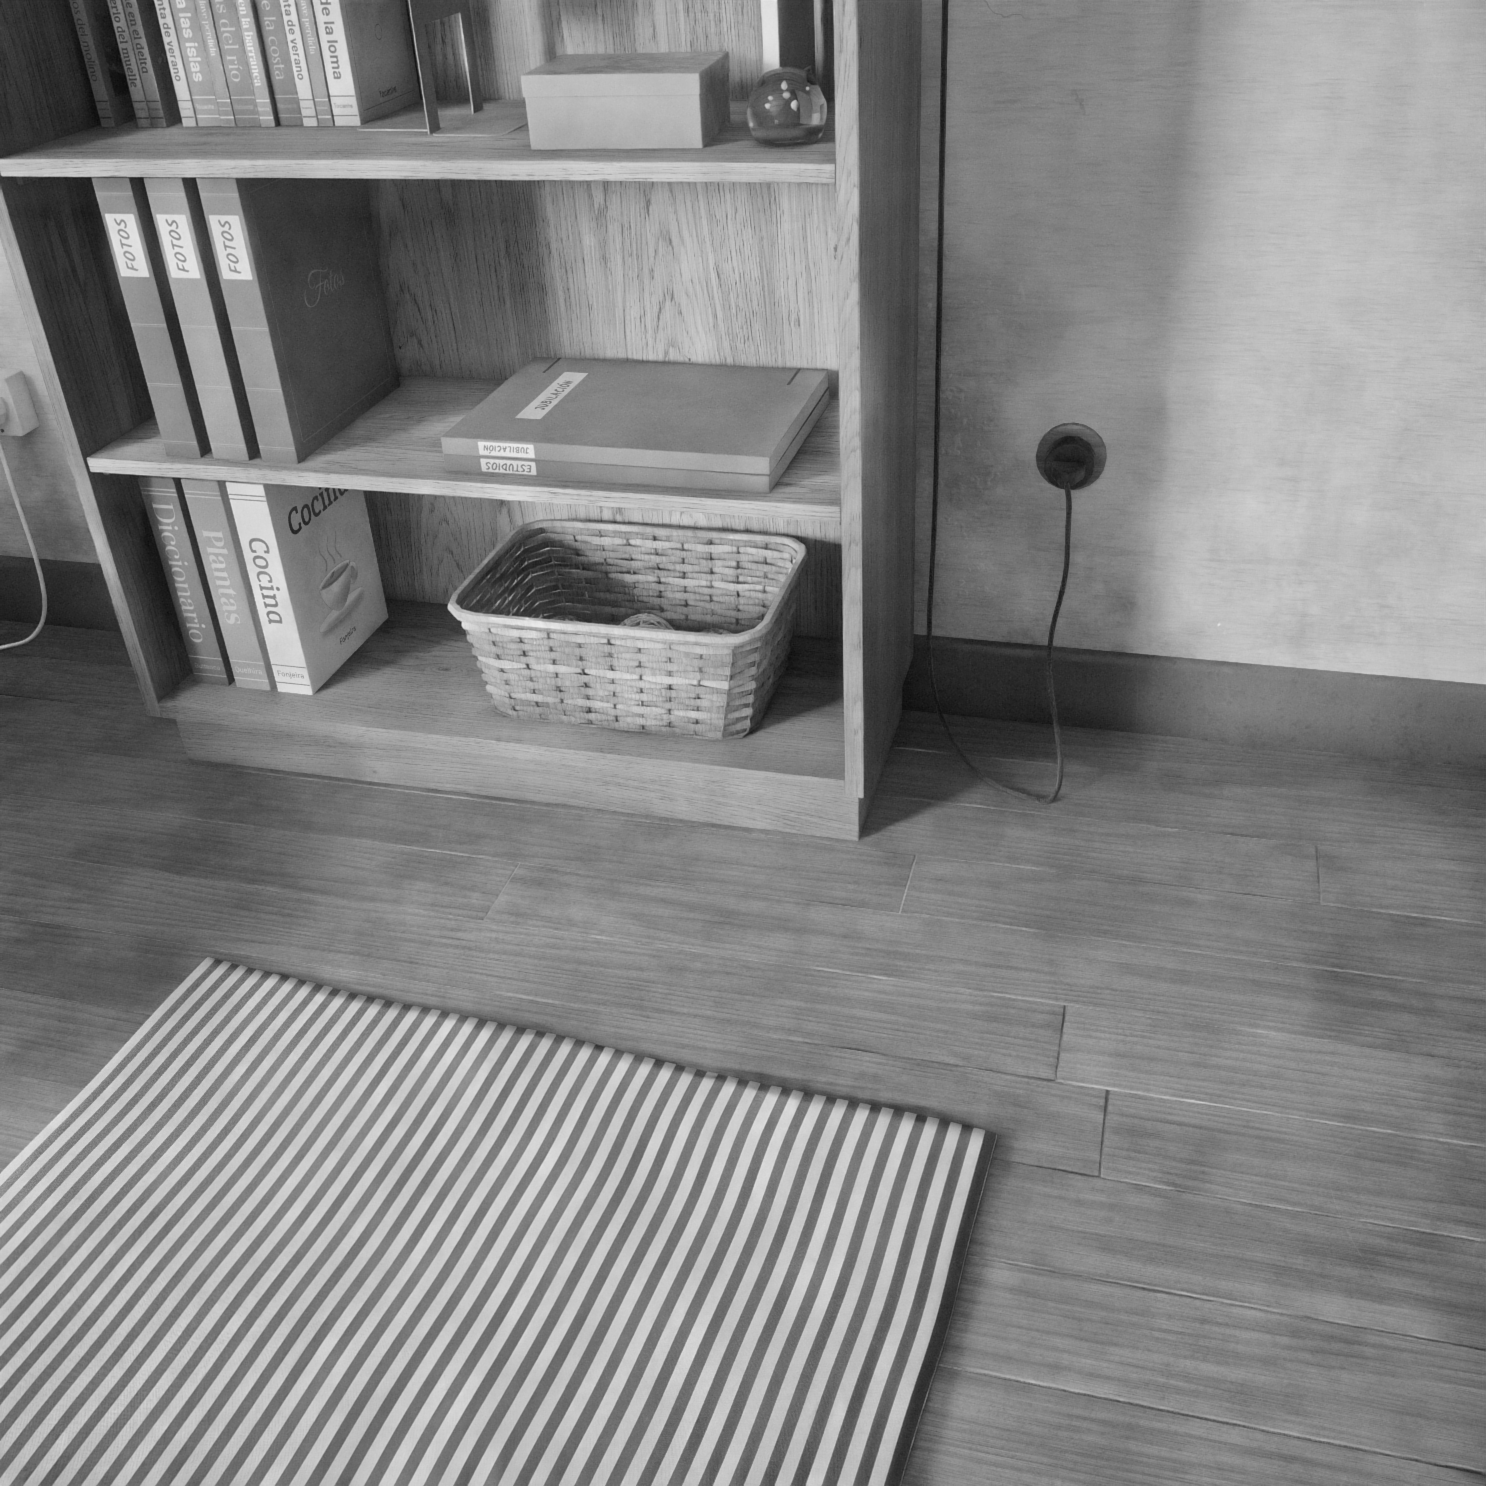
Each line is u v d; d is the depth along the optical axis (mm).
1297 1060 1314
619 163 1258
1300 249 1448
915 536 1723
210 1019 1412
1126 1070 1314
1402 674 1657
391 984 1455
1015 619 1747
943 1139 1247
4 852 1672
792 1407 1048
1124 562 1673
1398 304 1452
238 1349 1111
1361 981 1395
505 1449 1034
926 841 1610
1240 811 1628
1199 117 1409
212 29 1441
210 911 1565
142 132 1490
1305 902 1497
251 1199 1231
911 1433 1026
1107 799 1659
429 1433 1047
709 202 1549
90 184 1540
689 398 1536
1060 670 1751
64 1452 1046
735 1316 1116
